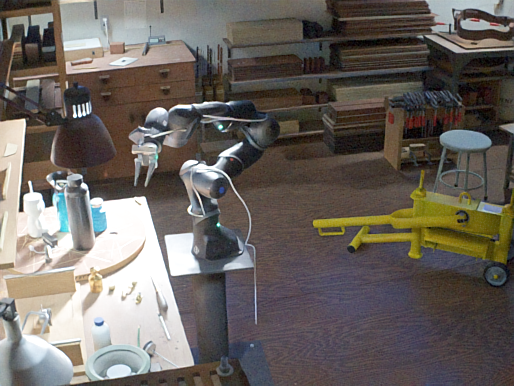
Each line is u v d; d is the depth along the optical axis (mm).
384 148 5894
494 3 6365
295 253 4584
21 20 5402
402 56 6062
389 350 3696
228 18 5830
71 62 5187
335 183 5483
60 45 3970
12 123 2902
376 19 5863
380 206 5139
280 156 5948
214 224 3094
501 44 5964
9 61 2518
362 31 5875
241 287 4248
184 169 3049
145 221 3057
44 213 3077
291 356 3672
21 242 2857
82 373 2164
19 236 2900
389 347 3719
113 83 5151
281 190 5388
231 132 5725
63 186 2746
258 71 5814
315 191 5366
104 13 5554
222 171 2972
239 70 5768
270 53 6046
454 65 5858
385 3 5828
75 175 2725
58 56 3992
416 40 6212
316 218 4993
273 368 3589
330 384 3472
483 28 6455
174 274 3022
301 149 6074
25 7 3906
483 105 6120
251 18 5879
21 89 4719
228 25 5732
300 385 3470
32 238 2888
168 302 2525
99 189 5442
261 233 4818
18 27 4381
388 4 5832
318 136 6328
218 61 5843
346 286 4240
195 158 5556
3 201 2265
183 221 4978
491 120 6239
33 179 4353
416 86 6209
